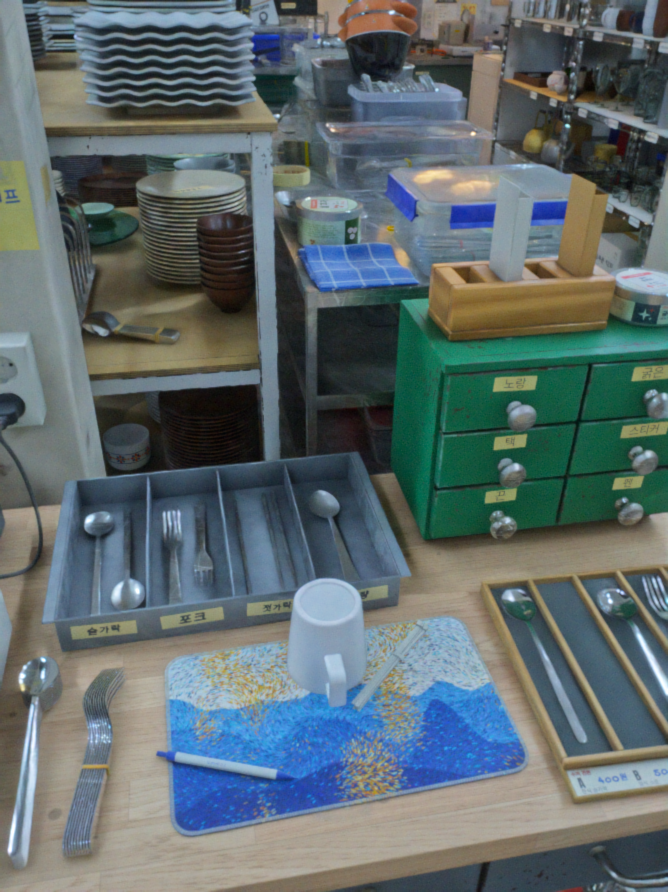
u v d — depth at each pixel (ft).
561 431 3.072
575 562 3.320
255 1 10.030
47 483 3.670
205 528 3.467
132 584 3.121
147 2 4.104
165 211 4.866
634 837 2.604
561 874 2.649
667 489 3.352
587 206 2.880
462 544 3.414
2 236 3.033
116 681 2.665
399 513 3.602
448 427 2.960
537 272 3.169
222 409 5.219
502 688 2.733
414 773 2.432
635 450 3.180
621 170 13.985
